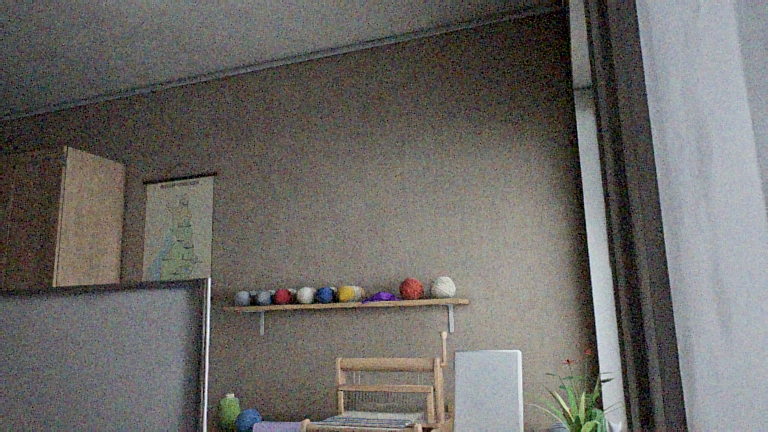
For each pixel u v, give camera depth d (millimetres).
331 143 2693
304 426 1859
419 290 2291
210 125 2964
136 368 1646
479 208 2392
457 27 2554
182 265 2870
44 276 2658
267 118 2846
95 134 3241
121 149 3152
